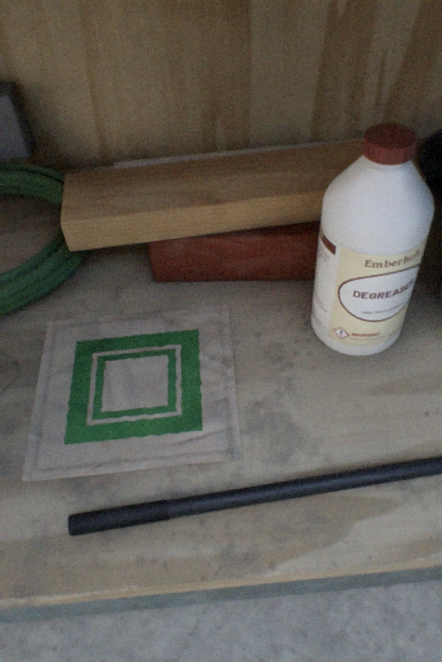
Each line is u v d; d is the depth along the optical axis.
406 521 0.454
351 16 0.727
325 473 0.485
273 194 0.582
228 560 0.441
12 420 0.538
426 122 0.846
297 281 0.643
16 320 0.625
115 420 0.531
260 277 0.642
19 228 0.735
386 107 0.823
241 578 0.433
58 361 0.581
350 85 0.795
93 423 0.530
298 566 0.435
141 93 0.780
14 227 0.737
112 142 0.831
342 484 0.465
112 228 0.581
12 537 0.462
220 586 0.442
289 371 0.559
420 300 0.614
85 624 0.638
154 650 0.617
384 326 0.533
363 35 0.745
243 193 0.586
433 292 0.621
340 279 0.500
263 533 0.453
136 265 0.675
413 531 0.448
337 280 0.503
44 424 0.531
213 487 0.482
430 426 0.510
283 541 0.448
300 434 0.512
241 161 0.626
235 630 0.626
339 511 0.462
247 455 0.500
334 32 0.740
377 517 0.457
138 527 0.462
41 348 0.596
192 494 0.479
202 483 0.485
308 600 0.643
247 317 0.610
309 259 0.620
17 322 0.623
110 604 0.501
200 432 0.517
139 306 0.630
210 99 0.794
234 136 0.839
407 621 0.624
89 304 0.636
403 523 0.453
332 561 0.436
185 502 0.459
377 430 0.510
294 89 0.793
